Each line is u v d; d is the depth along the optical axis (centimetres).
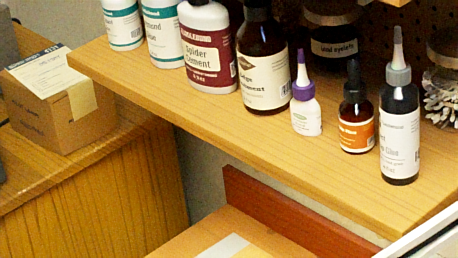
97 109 153.1
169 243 158.0
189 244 157.3
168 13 119.5
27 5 200.5
